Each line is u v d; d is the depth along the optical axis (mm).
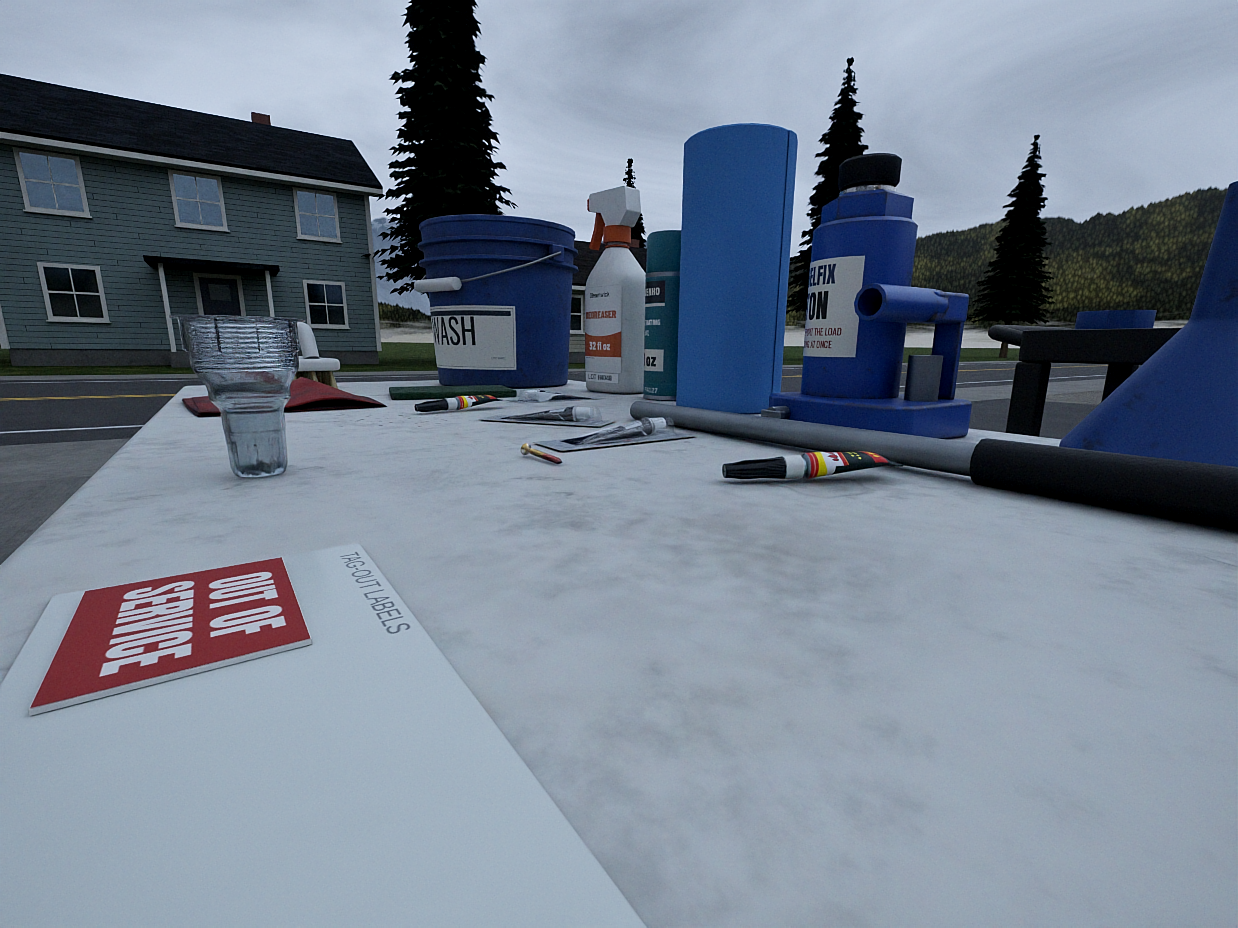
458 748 100
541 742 104
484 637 140
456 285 826
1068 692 121
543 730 107
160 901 73
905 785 95
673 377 715
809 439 377
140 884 75
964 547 206
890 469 335
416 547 200
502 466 332
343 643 134
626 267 778
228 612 145
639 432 427
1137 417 312
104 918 71
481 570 181
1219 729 110
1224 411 288
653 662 130
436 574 177
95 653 126
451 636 140
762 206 549
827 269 459
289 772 94
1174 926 73
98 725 106
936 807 90
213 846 81
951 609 158
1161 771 99
